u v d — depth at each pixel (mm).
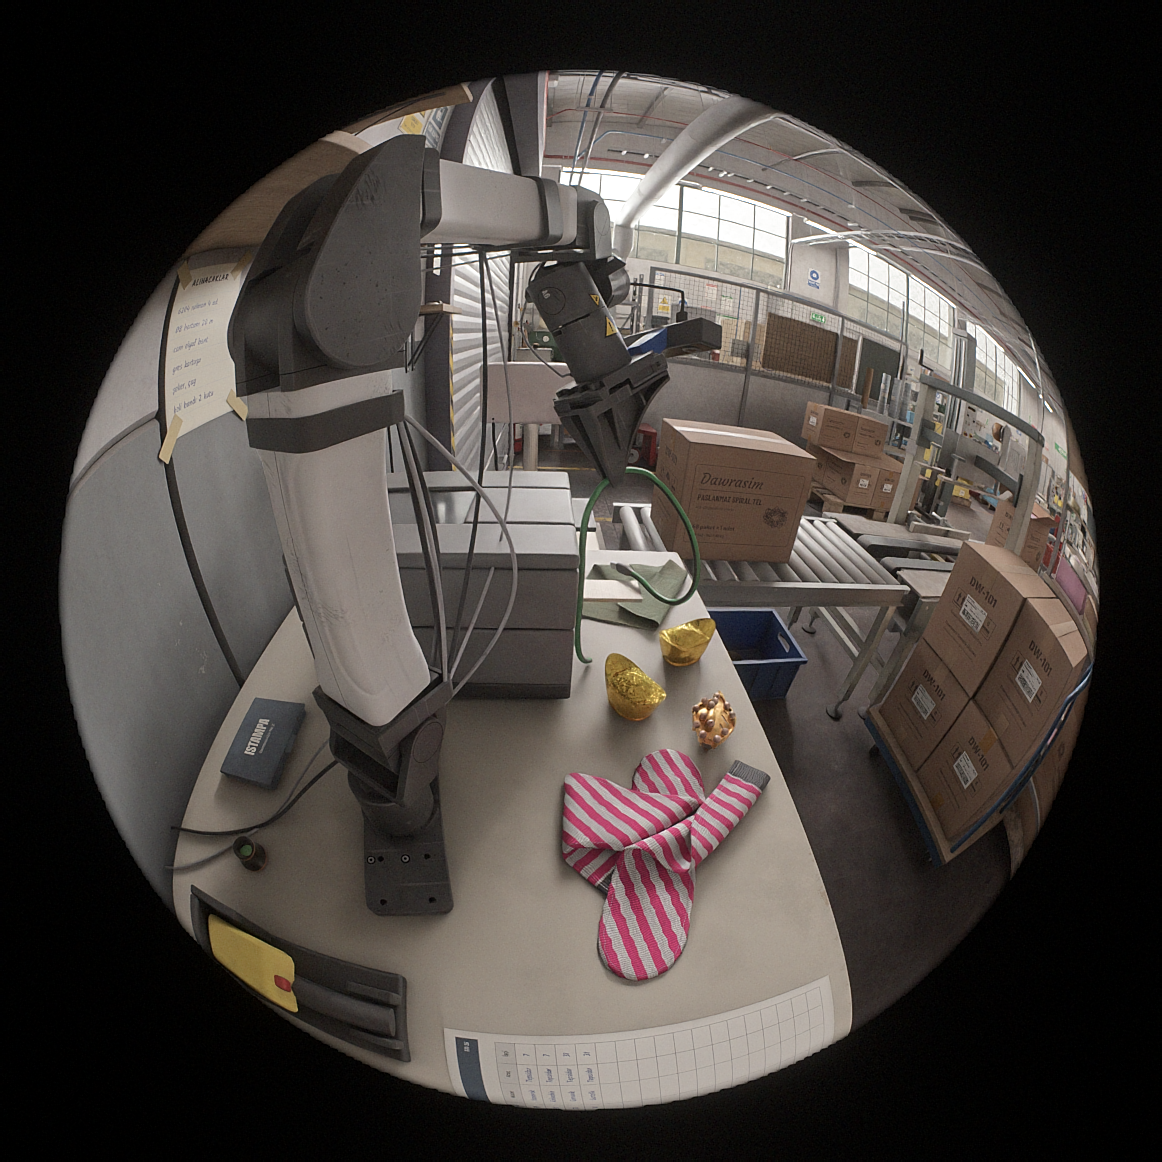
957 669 948
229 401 382
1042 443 778
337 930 230
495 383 837
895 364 4047
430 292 1125
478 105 672
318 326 121
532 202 214
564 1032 187
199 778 307
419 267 149
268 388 160
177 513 331
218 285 268
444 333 1208
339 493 182
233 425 405
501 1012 198
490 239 219
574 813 345
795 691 1690
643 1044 175
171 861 210
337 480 178
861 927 803
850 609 2246
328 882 266
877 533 1637
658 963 238
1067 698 435
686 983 223
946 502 3545
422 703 266
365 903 259
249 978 105
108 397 141
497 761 400
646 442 4115
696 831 322
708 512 1195
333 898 254
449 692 288
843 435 3297
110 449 183
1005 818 835
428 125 586
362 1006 150
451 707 452
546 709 461
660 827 335
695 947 251
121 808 150
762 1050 143
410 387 1148
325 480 172
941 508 3584
